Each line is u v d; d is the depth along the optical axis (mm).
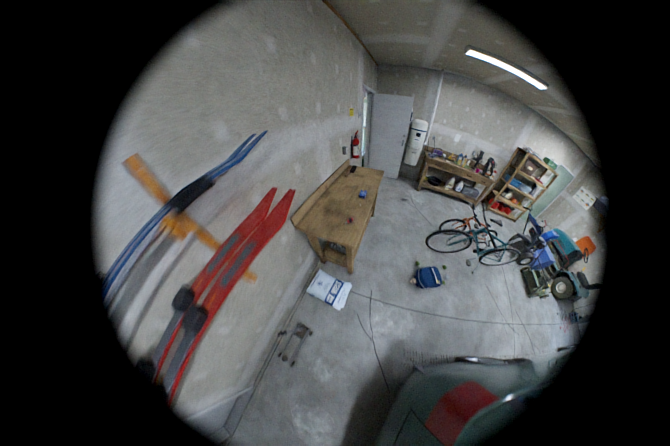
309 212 1100
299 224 1007
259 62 265
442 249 1755
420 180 2640
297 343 928
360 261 1696
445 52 627
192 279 311
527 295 931
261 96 383
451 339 921
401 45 749
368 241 1911
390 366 842
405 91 1739
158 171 149
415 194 2727
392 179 3167
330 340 1053
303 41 341
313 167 1033
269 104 444
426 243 1656
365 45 854
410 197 2645
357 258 1727
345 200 1200
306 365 853
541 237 943
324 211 1104
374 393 656
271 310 904
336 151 1325
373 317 1216
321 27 336
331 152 1232
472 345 801
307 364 862
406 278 1504
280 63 346
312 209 1125
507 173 1786
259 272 733
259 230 487
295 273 1204
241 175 477
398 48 832
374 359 908
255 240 451
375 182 1421
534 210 1759
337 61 672
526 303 860
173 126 142
